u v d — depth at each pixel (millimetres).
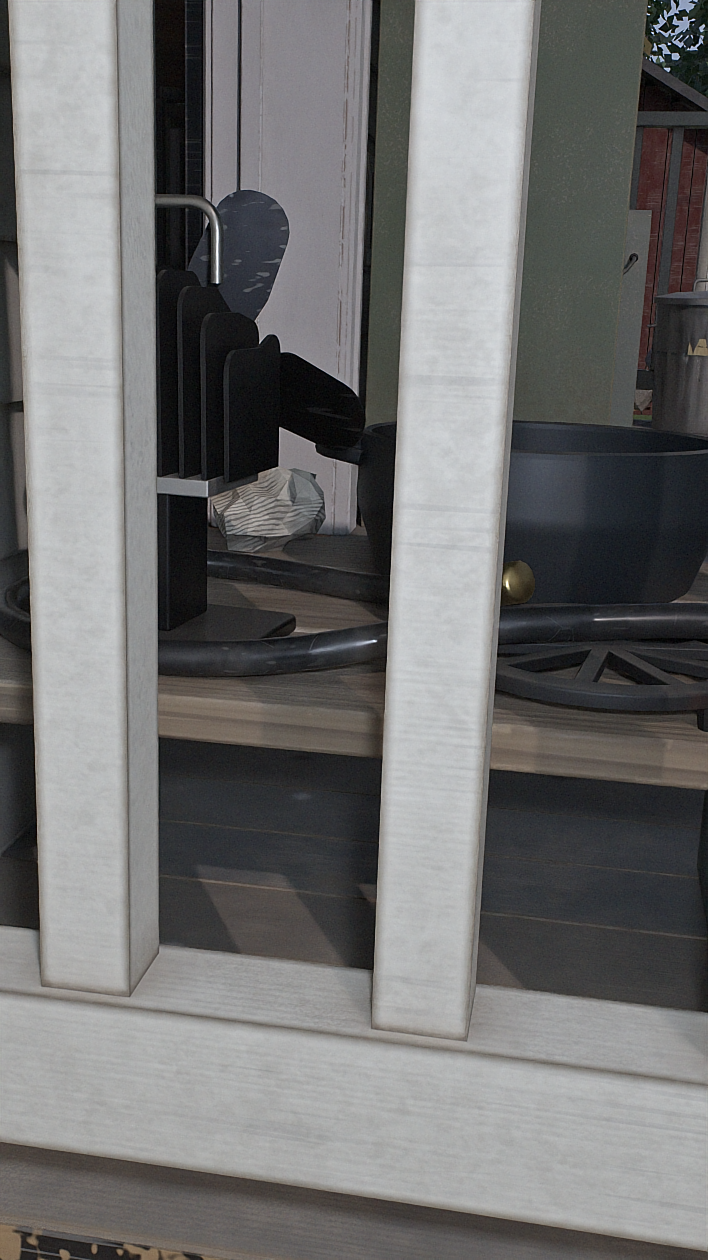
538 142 1956
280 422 656
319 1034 434
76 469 406
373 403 2099
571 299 2003
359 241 2001
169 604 614
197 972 468
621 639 590
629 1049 431
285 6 1891
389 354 2074
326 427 645
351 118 1919
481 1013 448
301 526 822
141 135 396
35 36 375
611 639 589
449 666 400
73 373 398
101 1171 591
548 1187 433
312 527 830
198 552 637
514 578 629
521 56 353
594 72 1919
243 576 743
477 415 379
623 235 1967
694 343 3671
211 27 1922
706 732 527
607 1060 424
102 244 386
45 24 374
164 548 606
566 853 937
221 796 1018
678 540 704
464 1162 436
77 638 420
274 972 470
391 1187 444
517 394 2054
